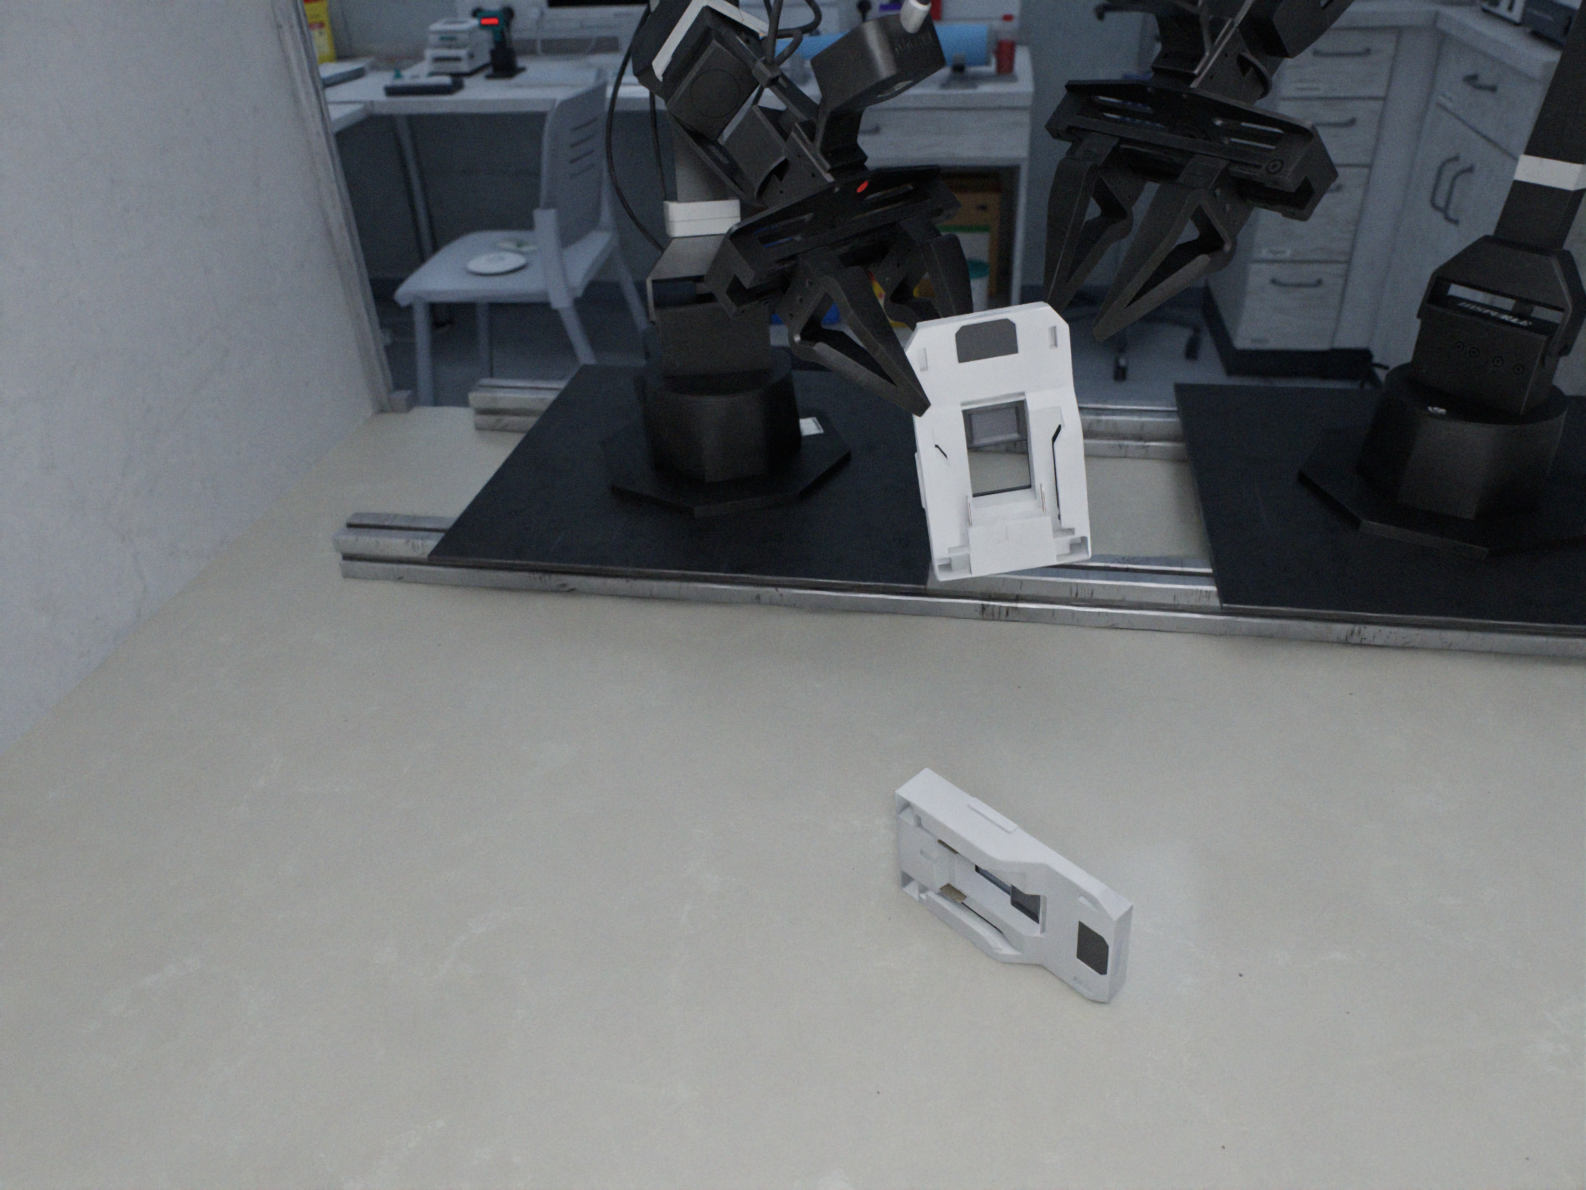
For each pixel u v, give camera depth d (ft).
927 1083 1.891
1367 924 2.120
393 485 3.677
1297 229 9.706
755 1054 1.948
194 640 3.013
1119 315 1.944
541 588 3.133
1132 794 2.417
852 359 1.959
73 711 2.787
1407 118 9.217
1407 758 2.474
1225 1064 1.899
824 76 1.807
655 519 3.124
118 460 2.962
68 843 2.421
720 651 2.884
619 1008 2.033
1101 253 2.064
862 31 1.726
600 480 3.320
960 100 9.353
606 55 11.108
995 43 10.985
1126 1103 1.849
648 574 2.927
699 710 2.698
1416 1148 1.770
